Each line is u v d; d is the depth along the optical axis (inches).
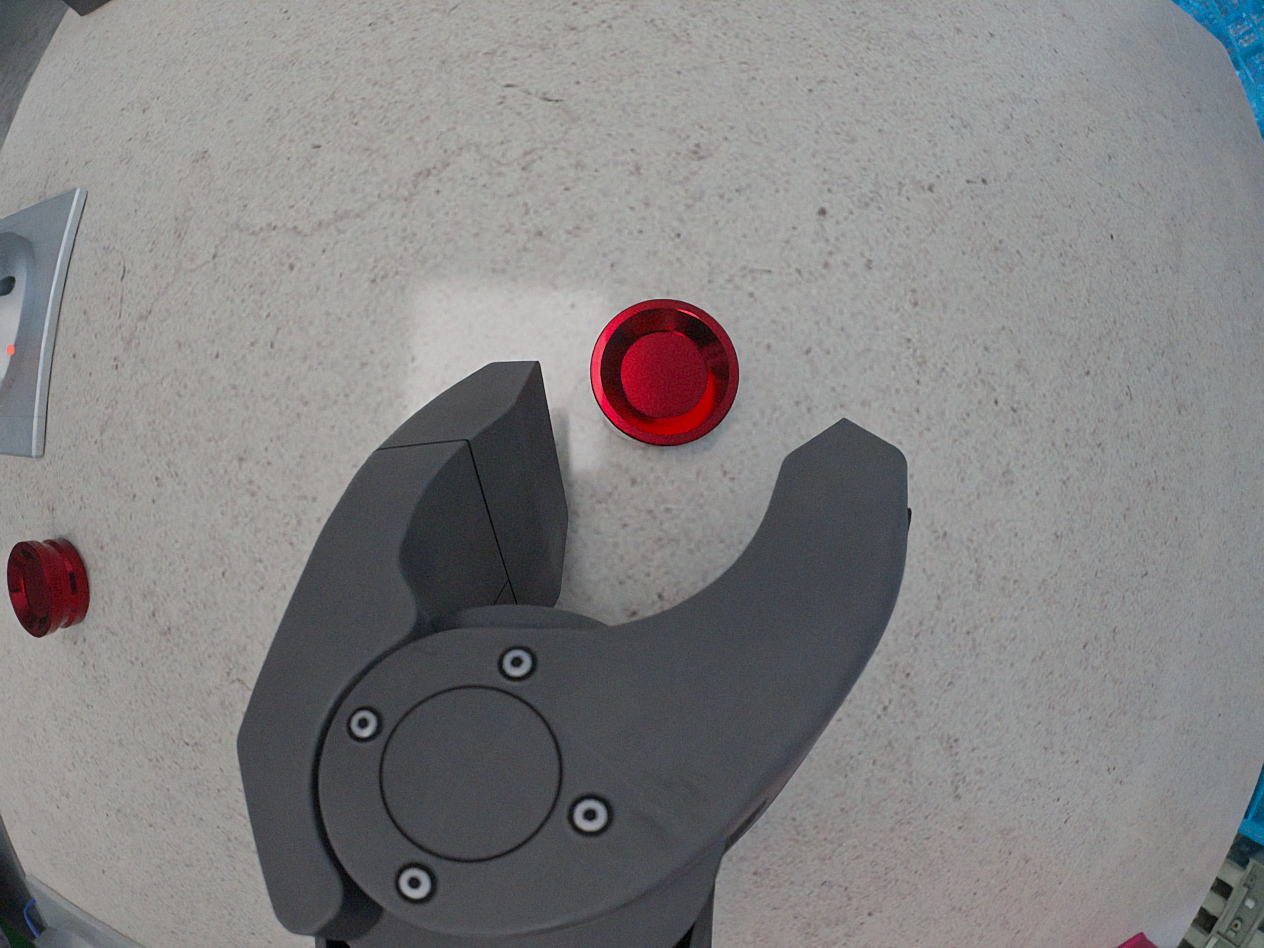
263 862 2.13
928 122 8.22
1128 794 8.62
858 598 3.18
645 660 2.95
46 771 7.56
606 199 8.01
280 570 7.86
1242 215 8.71
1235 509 8.68
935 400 8.25
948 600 8.30
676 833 2.33
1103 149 8.42
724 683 2.84
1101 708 8.51
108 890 7.63
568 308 8.01
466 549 4.66
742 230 8.10
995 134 8.29
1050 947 8.64
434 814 2.40
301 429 7.85
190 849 7.77
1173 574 8.57
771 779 2.52
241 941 7.82
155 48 7.52
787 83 8.11
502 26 7.90
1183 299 8.54
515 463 5.05
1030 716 8.42
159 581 7.75
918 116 8.21
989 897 8.47
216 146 7.69
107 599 7.69
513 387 5.04
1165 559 8.55
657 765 2.56
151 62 7.53
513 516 5.28
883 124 8.18
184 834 7.77
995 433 8.31
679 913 2.44
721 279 8.09
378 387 7.90
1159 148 8.52
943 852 8.38
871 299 8.19
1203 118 8.65
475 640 3.07
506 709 2.79
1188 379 8.55
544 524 5.95
